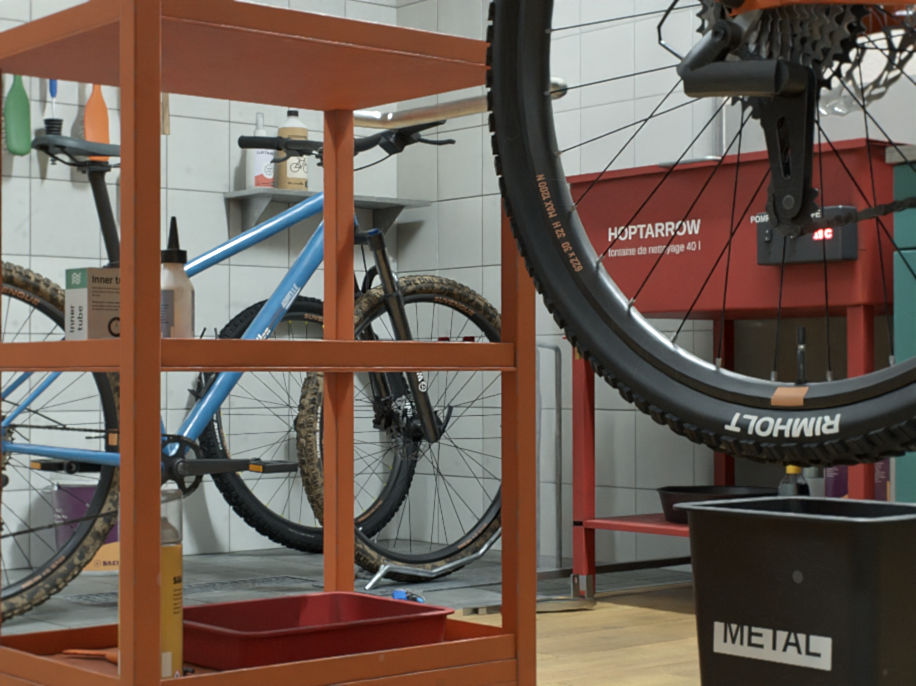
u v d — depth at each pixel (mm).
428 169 5072
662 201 3554
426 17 5085
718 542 1697
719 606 1700
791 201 1302
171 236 1757
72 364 1746
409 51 1866
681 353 1452
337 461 2224
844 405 1310
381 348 1837
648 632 3285
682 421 1426
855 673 1580
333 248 2231
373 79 2006
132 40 1649
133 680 1638
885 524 1578
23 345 1831
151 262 1654
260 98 2142
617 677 2797
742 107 1378
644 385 1457
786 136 1313
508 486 1966
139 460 1643
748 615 1672
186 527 4703
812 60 1319
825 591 1599
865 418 1283
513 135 1595
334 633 1884
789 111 1305
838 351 3935
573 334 1524
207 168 4761
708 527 1706
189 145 4725
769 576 1649
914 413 1250
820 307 3307
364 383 5099
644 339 1475
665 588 3962
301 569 4366
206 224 4757
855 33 1294
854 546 1574
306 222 4972
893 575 1589
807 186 1298
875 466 3377
